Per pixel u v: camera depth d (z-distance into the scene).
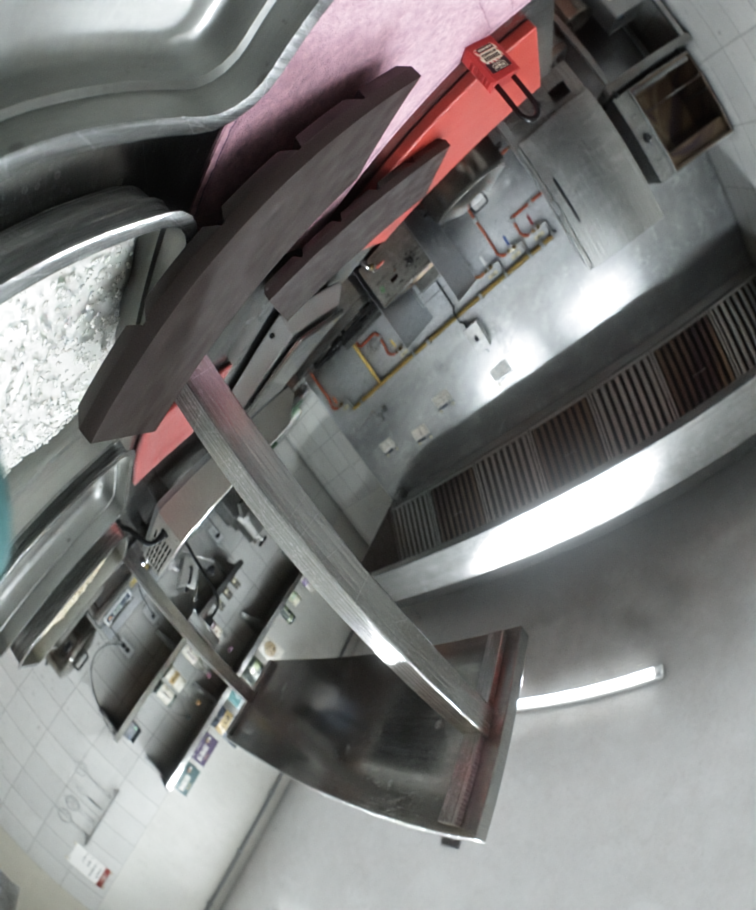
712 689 0.847
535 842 0.945
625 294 1.826
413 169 0.370
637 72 0.849
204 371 0.321
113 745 1.451
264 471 0.334
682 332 1.632
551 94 1.402
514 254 2.024
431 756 0.438
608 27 0.903
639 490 1.422
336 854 1.435
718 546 1.240
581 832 0.850
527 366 2.320
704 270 1.498
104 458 0.259
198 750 1.736
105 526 0.370
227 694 2.005
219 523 2.757
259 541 2.967
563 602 1.899
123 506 0.381
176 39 0.078
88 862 0.799
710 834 0.432
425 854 1.194
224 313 0.240
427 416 2.821
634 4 0.692
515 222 1.931
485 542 1.937
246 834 1.762
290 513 0.338
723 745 0.645
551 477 2.231
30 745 0.959
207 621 0.959
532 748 1.345
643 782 0.825
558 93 1.412
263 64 0.096
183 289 0.143
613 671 1.327
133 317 0.189
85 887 0.637
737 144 0.814
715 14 0.361
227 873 1.464
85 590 0.468
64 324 0.127
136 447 0.412
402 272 1.815
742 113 0.631
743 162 0.849
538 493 2.284
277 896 1.273
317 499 3.591
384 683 0.646
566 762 1.162
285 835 1.737
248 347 0.565
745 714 0.641
